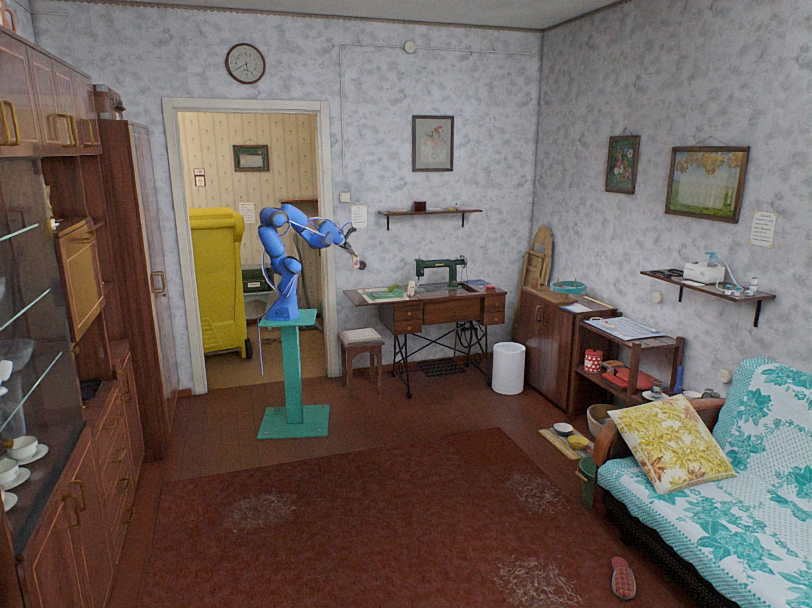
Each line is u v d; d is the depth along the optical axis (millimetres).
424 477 3162
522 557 2541
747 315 2840
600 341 3787
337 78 3992
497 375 4236
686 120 3104
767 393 2492
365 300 3981
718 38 2865
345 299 4432
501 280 4822
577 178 4102
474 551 2580
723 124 2880
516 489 3048
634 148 3484
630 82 3496
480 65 4286
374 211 4322
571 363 3763
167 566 2494
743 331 2871
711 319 3057
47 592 1570
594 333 3755
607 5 3638
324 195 4164
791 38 2506
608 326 3419
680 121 3145
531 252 4643
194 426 3765
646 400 3098
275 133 5570
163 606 2276
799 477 2311
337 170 4156
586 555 2552
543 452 3428
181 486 3086
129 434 2864
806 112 2470
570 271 4287
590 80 3866
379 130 4176
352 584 2387
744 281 2840
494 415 3905
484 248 4694
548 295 4037
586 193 4015
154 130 3721
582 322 3594
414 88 4177
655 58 3283
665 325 3387
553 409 3992
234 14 3693
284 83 3893
